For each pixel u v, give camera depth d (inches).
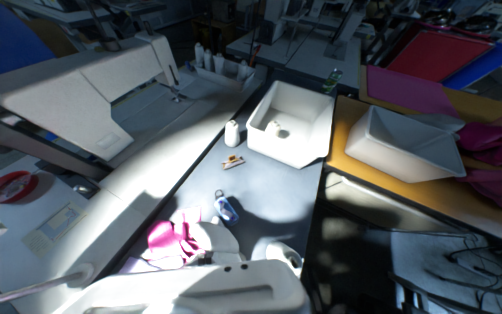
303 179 18.14
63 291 10.54
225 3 83.88
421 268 37.90
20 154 48.28
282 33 46.77
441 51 71.04
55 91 10.66
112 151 16.53
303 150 14.61
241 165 18.66
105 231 12.84
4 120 9.93
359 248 39.53
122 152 17.60
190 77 28.46
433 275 37.22
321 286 34.37
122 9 51.37
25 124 55.58
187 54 100.24
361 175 19.10
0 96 8.86
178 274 4.68
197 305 3.01
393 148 16.08
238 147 20.31
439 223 23.37
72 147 17.50
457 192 18.66
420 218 24.96
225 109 23.66
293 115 24.95
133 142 18.57
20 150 10.11
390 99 30.45
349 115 26.40
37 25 72.41
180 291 3.89
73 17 42.93
